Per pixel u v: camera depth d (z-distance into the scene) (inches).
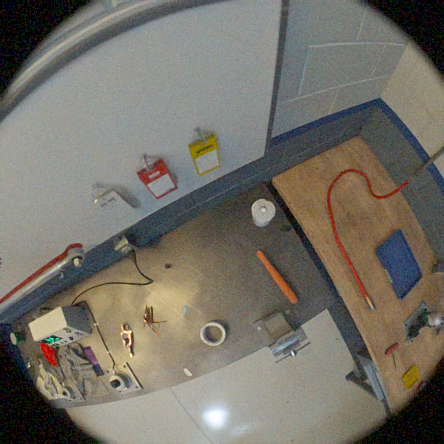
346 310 58.83
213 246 39.30
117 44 9.26
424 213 35.54
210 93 17.05
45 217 17.93
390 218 38.86
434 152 27.03
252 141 26.94
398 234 37.46
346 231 38.72
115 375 30.05
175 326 35.35
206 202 38.39
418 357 28.83
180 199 30.51
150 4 8.33
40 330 28.72
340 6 12.20
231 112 20.48
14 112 8.12
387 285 34.92
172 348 34.12
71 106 11.07
